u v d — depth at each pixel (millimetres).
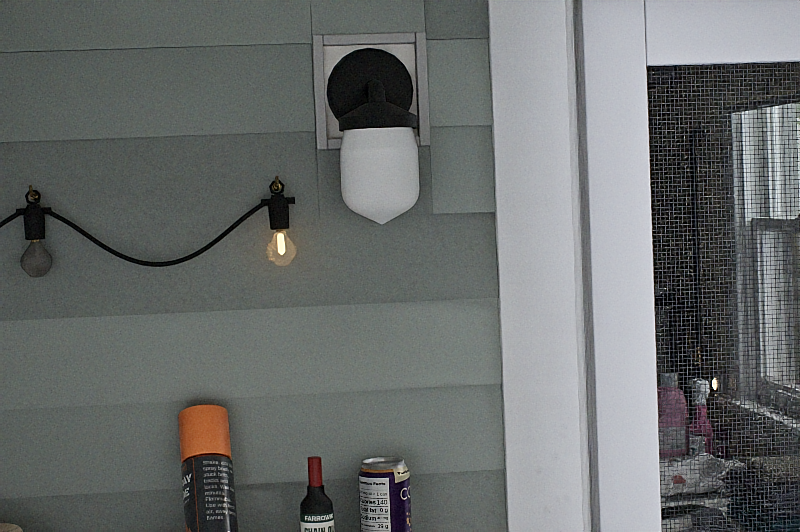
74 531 2071
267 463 2093
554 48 2108
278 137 2085
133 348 2071
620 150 2094
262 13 2070
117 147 2061
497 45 2100
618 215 2098
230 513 1974
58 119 2045
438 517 2124
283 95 2078
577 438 2133
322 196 2087
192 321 2081
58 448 2064
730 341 5023
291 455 2097
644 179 2100
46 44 2038
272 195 2049
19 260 2050
